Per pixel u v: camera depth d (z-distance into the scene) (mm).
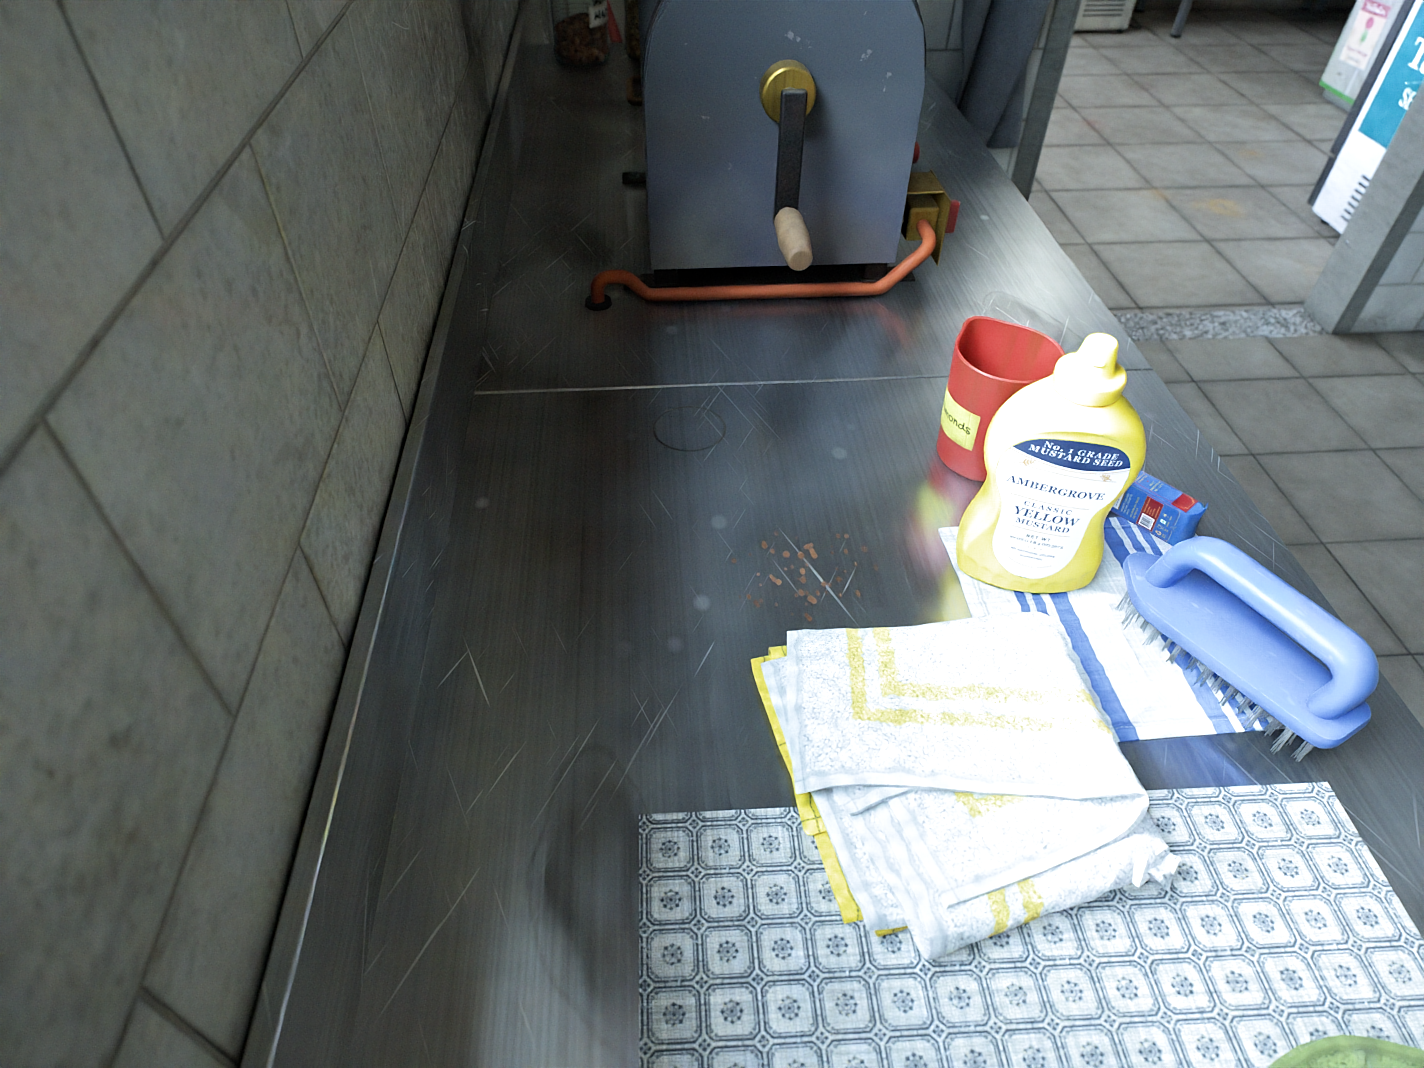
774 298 922
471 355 792
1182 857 493
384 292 585
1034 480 565
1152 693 573
